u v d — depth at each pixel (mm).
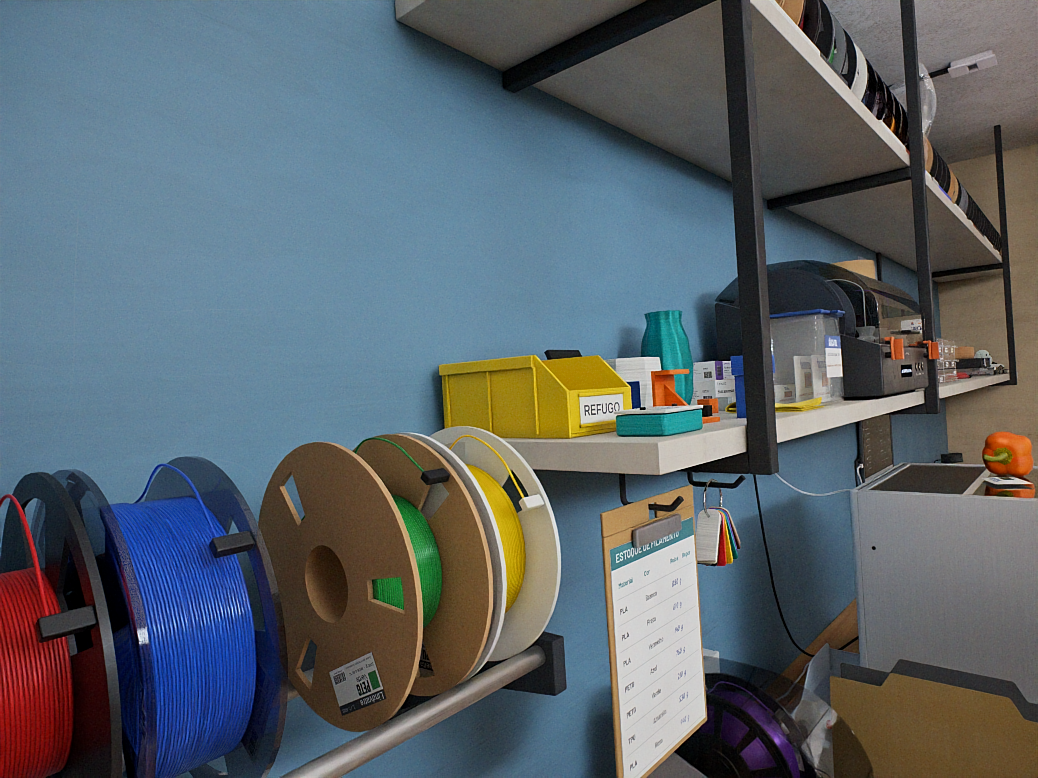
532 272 864
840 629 1664
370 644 430
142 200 510
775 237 1549
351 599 442
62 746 306
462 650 463
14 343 445
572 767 876
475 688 475
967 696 743
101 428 481
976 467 1265
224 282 555
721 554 683
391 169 695
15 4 454
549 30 745
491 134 817
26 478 350
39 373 454
